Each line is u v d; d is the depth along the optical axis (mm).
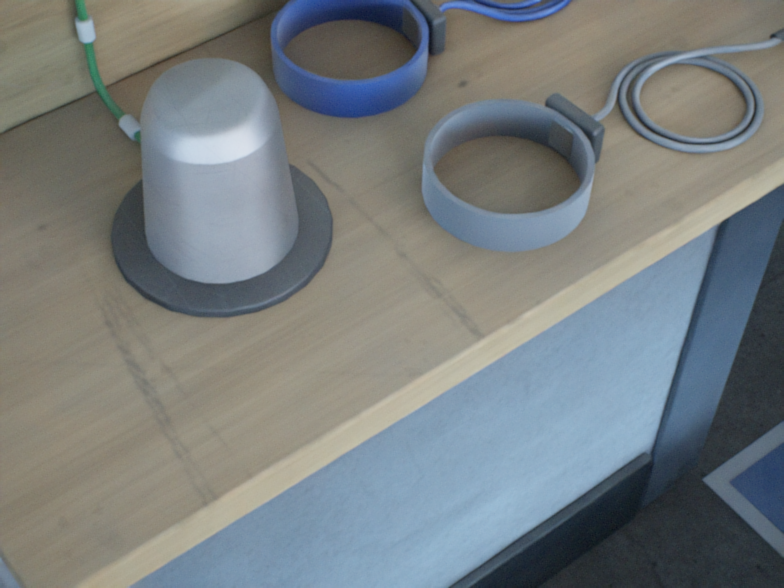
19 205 524
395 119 560
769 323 1603
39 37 532
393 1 584
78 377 473
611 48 591
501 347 498
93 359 478
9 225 517
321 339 486
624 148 551
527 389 1076
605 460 1294
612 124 560
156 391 470
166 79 467
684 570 1392
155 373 475
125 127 546
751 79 580
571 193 535
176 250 489
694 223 534
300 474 464
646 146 552
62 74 551
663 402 1291
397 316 493
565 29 599
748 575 1390
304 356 481
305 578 1044
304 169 540
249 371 476
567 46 591
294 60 582
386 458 998
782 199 1142
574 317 1044
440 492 1099
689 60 583
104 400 467
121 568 430
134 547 431
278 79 568
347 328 489
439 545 1171
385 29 596
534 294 501
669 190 537
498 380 1032
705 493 1451
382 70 579
